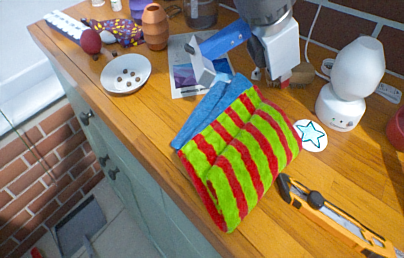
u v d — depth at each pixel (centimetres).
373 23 42.3
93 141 87.8
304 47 51.0
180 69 47.5
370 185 30.0
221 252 28.0
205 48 34.9
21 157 94.2
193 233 39.2
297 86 42.8
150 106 40.9
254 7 28.9
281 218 27.7
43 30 60.8
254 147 27.9
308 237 26.3
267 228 27.1
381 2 40.1
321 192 29.6
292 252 25.4
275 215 28.0
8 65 88.5
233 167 25.7
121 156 55.5
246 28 33.6
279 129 30.3
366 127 36.1
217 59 49.2
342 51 32.3
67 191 119.6
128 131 37.4
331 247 25.5
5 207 96.6
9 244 104.4
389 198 28.8
